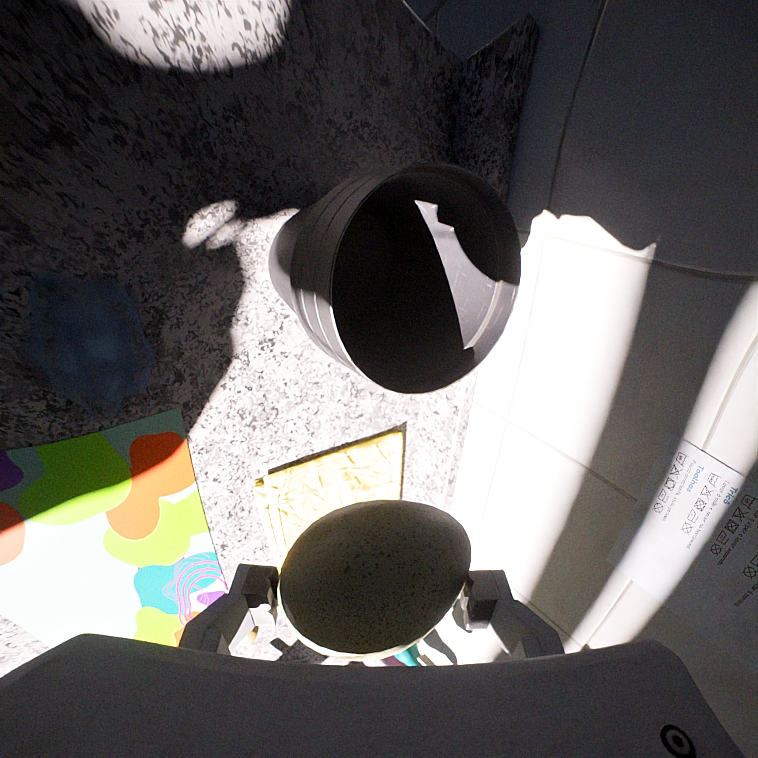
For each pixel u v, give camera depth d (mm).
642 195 226
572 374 337
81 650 84
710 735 78
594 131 236
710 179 199
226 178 228
